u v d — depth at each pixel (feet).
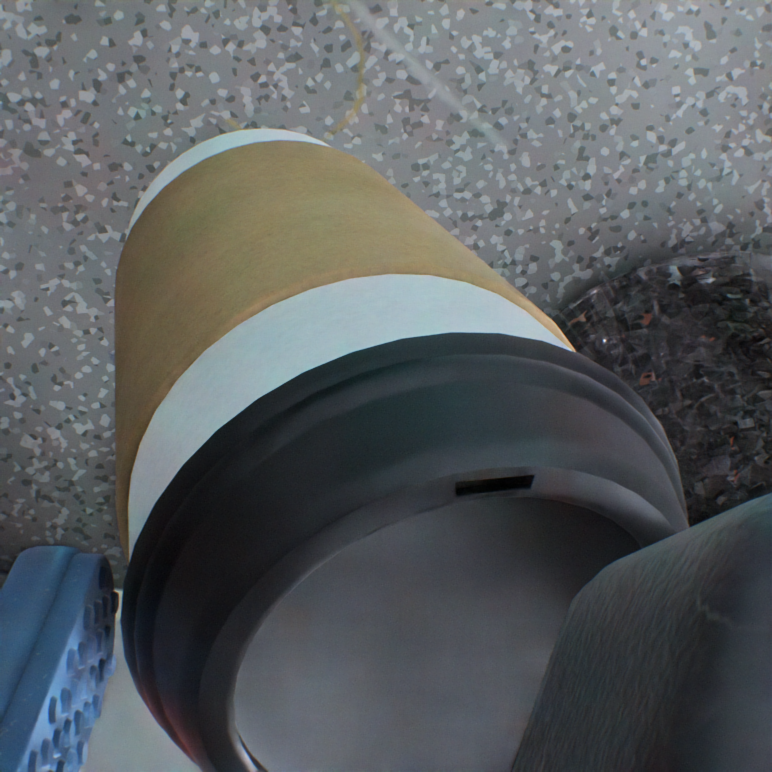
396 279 0.503
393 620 0.453
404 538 0.432
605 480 0.434
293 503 0.416
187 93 1.158
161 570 0.446
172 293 0.554
